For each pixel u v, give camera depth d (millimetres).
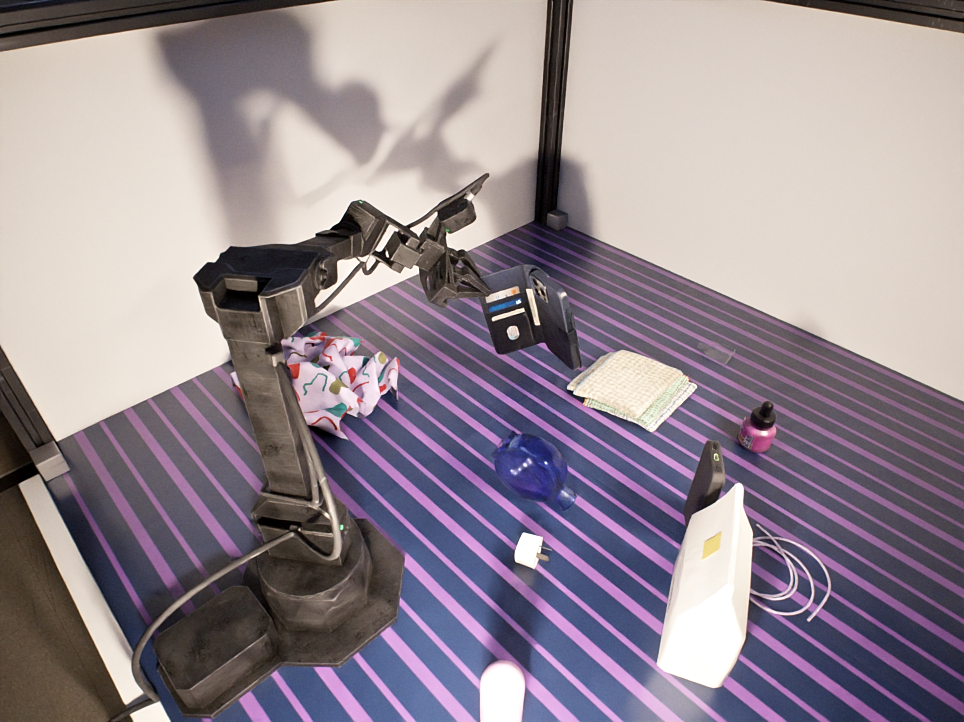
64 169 820
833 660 720
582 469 951
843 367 1151
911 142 970
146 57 829
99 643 729
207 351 1106
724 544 643
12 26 690
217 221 1009
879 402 1076
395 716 670
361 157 1150
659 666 709
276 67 961
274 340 537
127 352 1000
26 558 1760
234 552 829
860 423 1034
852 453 981
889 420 1041
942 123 929
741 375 1130
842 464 962
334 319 1255
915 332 1090
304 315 540
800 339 1219
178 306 1028
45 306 881
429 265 899
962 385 1069
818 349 1194
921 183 985
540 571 813
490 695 566
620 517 882
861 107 1000
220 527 860
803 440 1003
